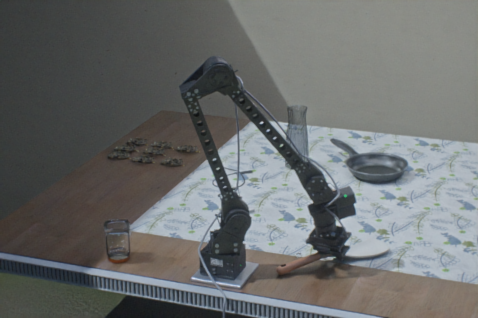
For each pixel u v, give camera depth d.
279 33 4.081
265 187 3.252
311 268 2.720
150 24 4.271
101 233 2.947
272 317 2.556
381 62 3.973
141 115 4.435
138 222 3.013
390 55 3.950
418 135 4.020
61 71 4.504
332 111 4.114
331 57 4.038
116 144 3.653
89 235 2.935
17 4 4.467
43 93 4.576
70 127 4.587
